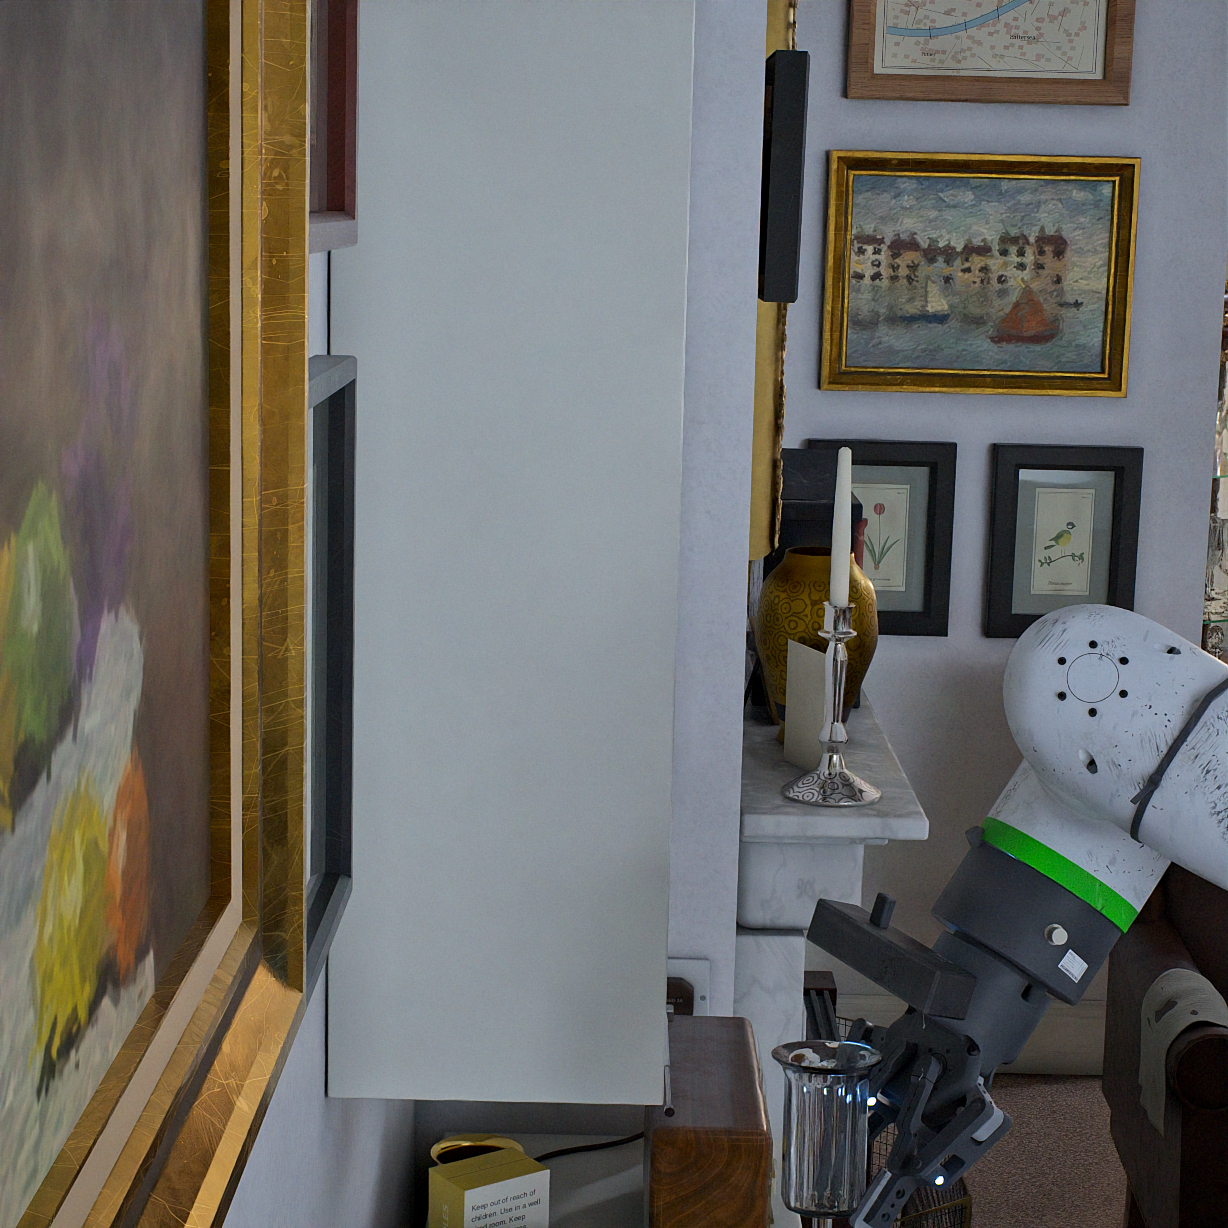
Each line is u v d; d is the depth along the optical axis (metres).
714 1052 2.366
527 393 1.678
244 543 1.123
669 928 2.616
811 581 2.886
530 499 1.691
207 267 1.080
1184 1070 3.421
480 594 1.703
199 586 1.081
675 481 1.689
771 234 2.500
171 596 1.012
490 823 1.732
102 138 0.854
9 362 0.731
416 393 1.678
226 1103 1.037
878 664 4.959
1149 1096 3.526
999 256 4.795
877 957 1.343
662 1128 2.173
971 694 4.970
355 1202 2.015
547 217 1.657
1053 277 4.802
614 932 1.746
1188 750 1.218
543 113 1.645
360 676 1.713
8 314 0.729
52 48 0.776
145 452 0.948
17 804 0.756
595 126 1.646
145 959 0.975
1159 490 4.895
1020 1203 4.426
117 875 0.914
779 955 2.714
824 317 4.796
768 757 2.888
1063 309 4.814
